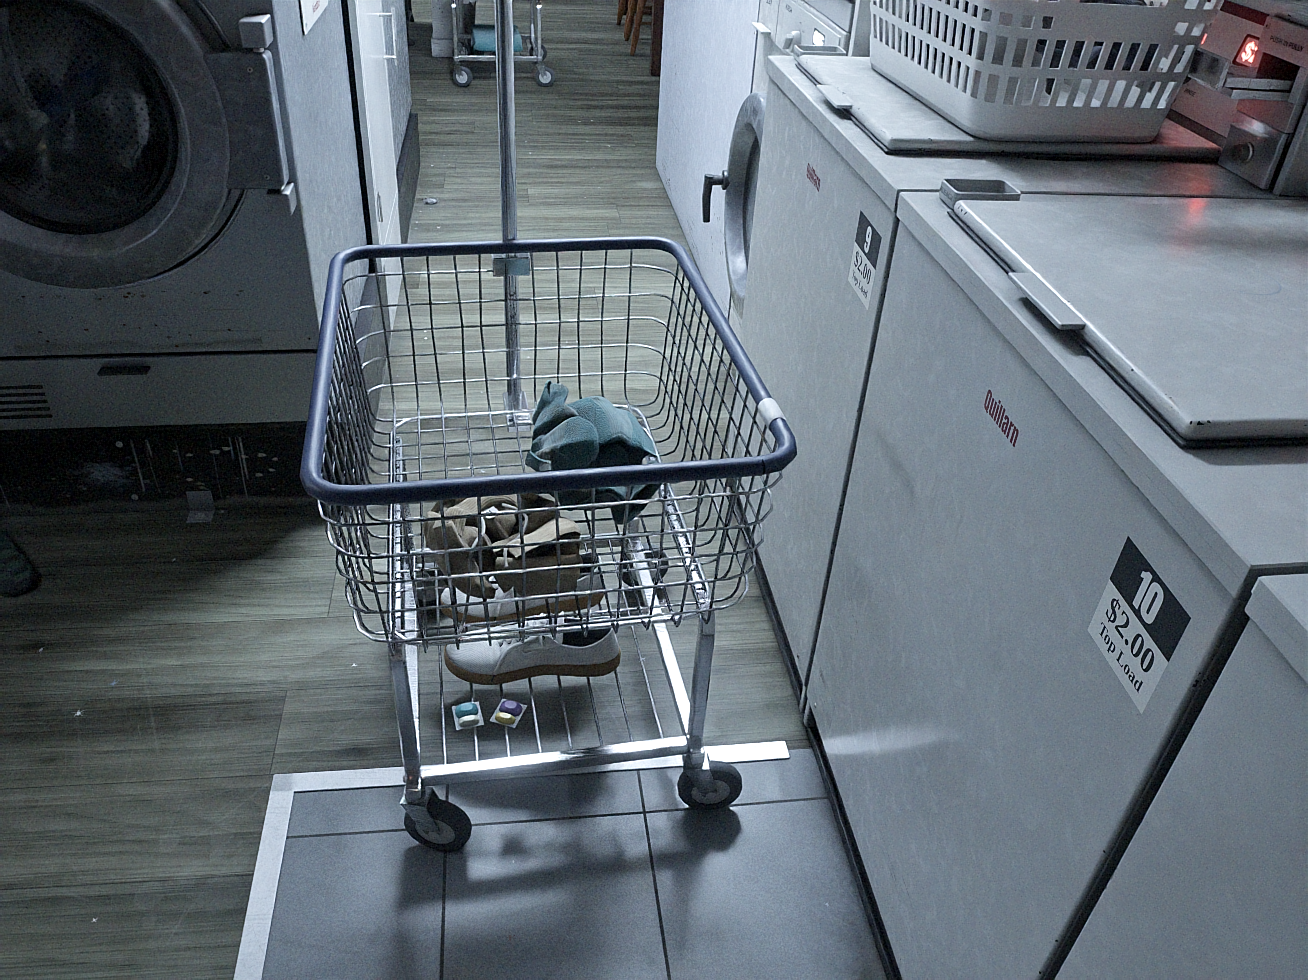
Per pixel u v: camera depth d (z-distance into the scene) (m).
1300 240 1.064
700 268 3.218
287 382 1.920
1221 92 1.213
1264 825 0.624
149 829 1.477
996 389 0.966
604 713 1.712
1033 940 0.923
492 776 1.436
